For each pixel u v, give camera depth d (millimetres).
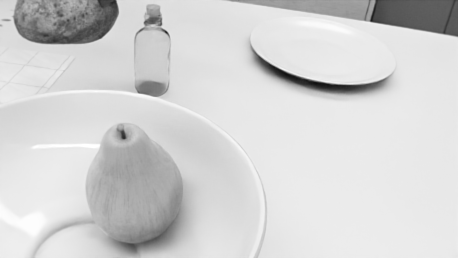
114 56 617
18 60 586
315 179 455
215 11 772
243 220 322
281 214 413
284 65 619
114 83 563
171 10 759
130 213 307
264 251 378
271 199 427
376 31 771
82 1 402
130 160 287
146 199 306
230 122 519
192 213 358
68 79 561
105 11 417
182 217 359
